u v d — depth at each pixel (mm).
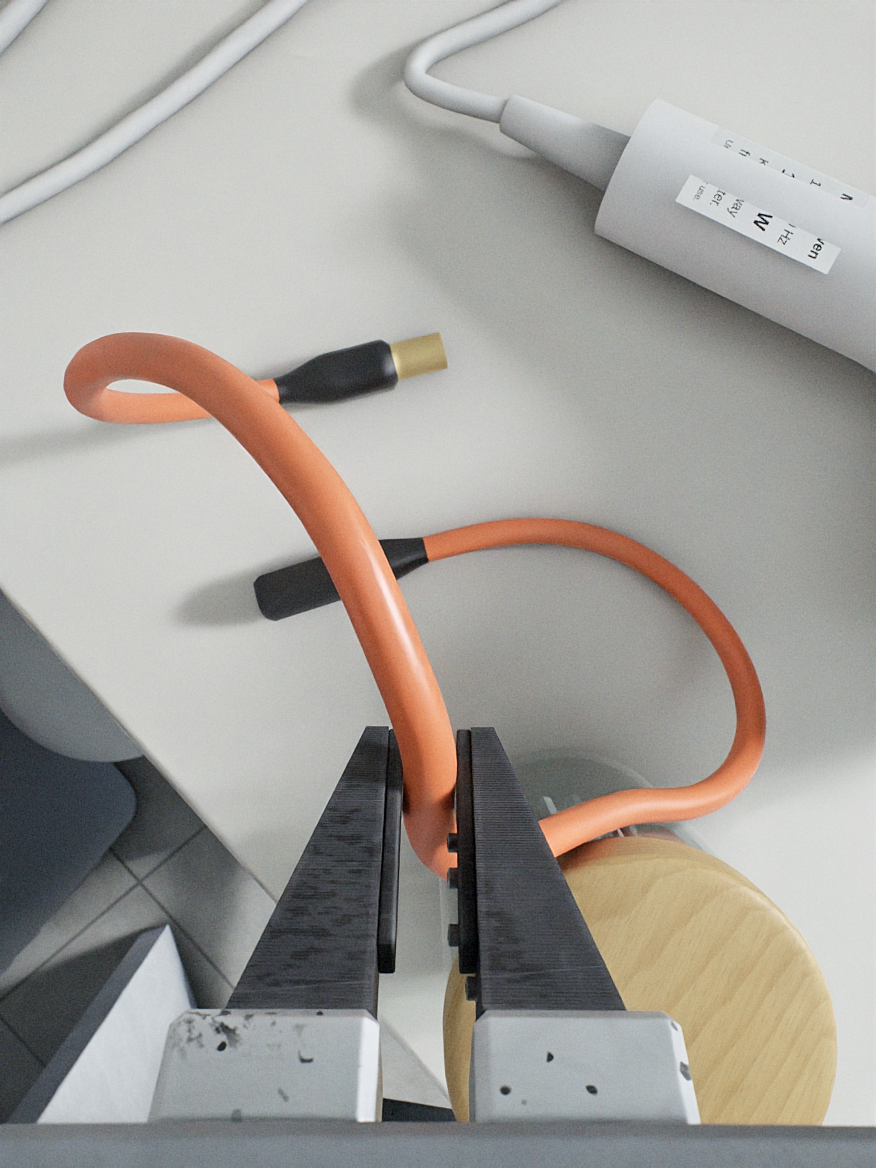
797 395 261
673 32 256
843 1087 270
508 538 252
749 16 257
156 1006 993
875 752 266
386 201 256
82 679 261
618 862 169
